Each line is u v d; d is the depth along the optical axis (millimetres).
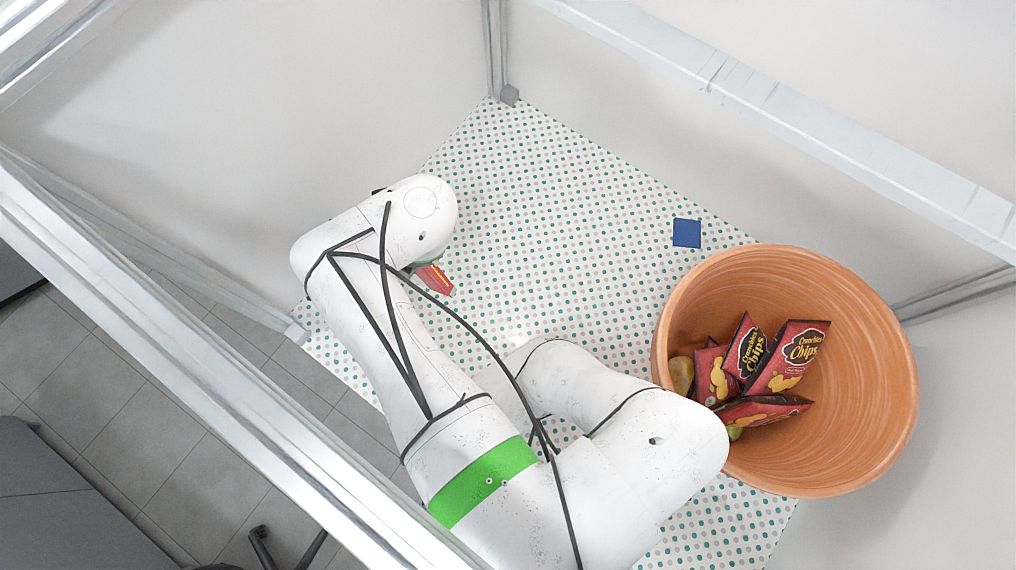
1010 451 651
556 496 465
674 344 1025
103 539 1474
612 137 1228
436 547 308
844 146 377
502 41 1171
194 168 720
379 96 973
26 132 525
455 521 469
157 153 660
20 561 1216
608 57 1025
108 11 489
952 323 927
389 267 614
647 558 985
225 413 336
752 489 1023
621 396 562
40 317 1970
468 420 502
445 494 476
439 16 984
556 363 762
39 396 1871
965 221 356
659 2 852
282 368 1891
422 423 503
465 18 1060
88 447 1809
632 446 483
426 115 1154
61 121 545
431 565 306
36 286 1999
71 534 1408
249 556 1688
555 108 1278
